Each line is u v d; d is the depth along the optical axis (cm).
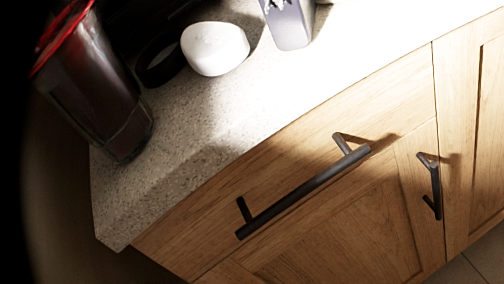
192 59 30.3
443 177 67.5
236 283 47.9
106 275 44.4
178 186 28.3
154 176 26.5
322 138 41.4
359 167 49.7
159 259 34.4
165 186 27.2
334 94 34.8
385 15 35.0
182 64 33.1
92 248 43.7
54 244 32.1
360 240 65.4
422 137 54.6
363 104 42.1
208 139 28.2
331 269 65.7
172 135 28.7
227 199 37.1
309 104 33.5
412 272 94.8
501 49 53.3
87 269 39.1
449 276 114.3
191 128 28.9
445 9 36.1
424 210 71.8
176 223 33.6
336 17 35.2
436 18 36.3
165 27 38.2
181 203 32.6
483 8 39.5
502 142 75.7
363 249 68.5
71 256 35.8
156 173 26.7
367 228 64.1
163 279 67.1
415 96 47.2
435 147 58.8
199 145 27.9
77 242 39.4
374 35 33.5
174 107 30.4
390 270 84.2
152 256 33.3
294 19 30.0
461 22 39.0
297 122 37.3
